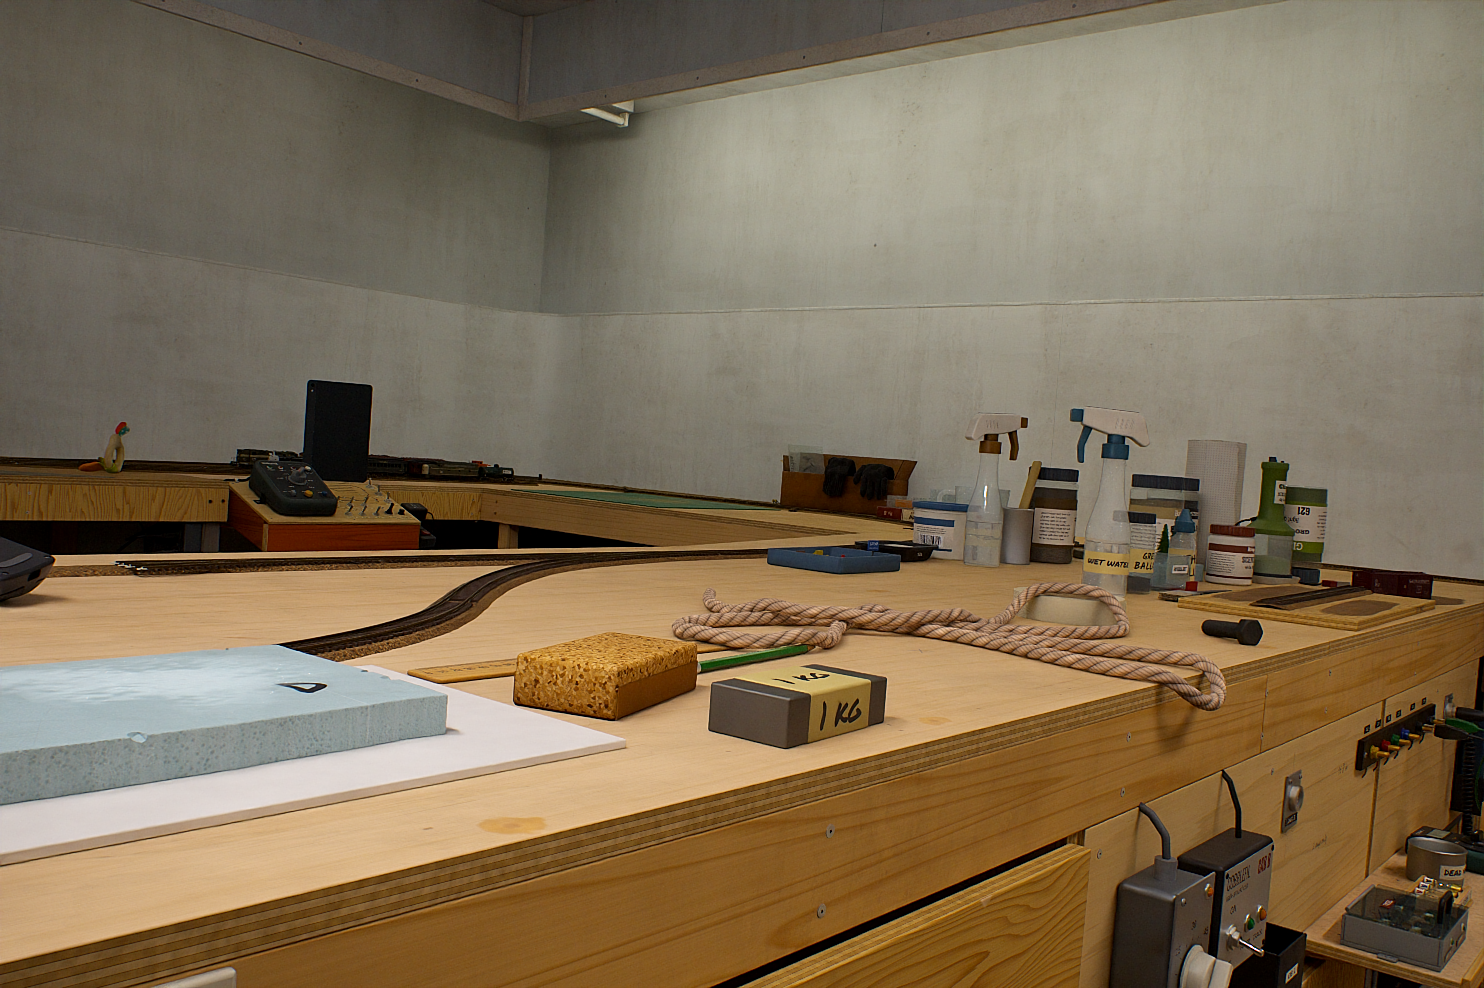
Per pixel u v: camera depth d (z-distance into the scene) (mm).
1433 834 1525
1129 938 853
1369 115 2610
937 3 2399
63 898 357
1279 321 2706
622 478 4060
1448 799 1788
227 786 465
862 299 3471
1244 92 2785
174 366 3397
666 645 725
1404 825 1571
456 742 559
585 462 4180
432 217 4021
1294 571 1994
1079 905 780
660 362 3956
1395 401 2549
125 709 495
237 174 3511
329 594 1040
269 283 3589
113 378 3275
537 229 4354
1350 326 2609
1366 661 1348
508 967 444
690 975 521
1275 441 2707
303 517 2714
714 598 1120
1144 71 2941
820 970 569
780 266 3668
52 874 375
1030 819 752
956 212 3276
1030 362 3102
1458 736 1504
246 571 1145
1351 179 2632
